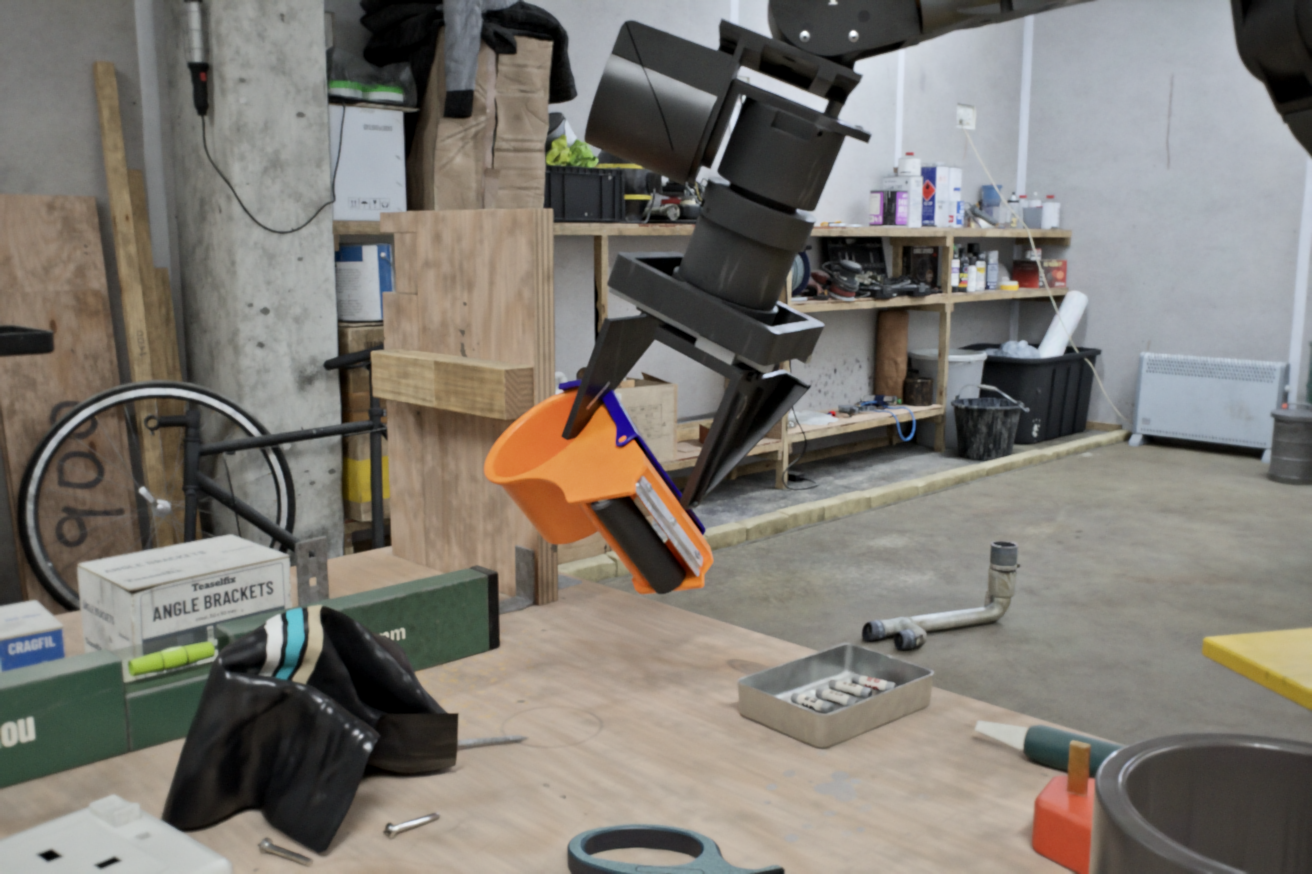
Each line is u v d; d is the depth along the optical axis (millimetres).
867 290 5213
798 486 4966
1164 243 6072
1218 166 5839
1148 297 6163
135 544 3201
